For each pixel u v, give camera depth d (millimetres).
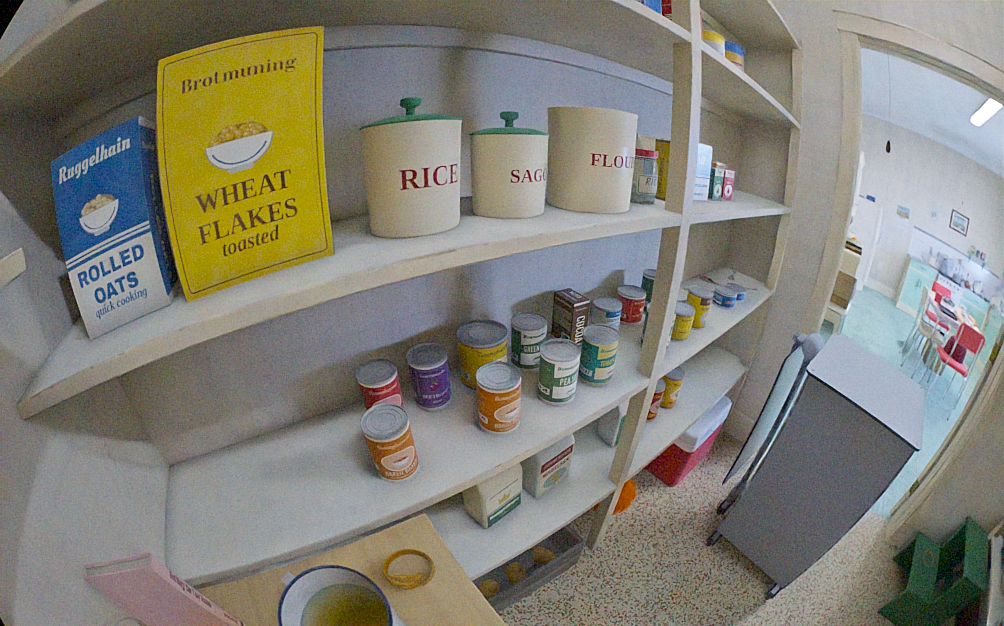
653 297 729
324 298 316
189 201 241
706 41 649
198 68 182
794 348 920
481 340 720
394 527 439
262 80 237
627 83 778
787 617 770
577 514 914
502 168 466
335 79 438
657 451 1104
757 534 962
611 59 687
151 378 411
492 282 808
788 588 882
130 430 358
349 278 324
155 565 154
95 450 231
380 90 492
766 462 928
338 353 655
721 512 1262
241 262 307
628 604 994
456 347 823
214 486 459
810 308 1207
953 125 1330
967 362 2003
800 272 1224
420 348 699
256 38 207
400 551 394
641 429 897
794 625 726
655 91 845
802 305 1252
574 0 352
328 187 520
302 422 642
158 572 154
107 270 200
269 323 545
